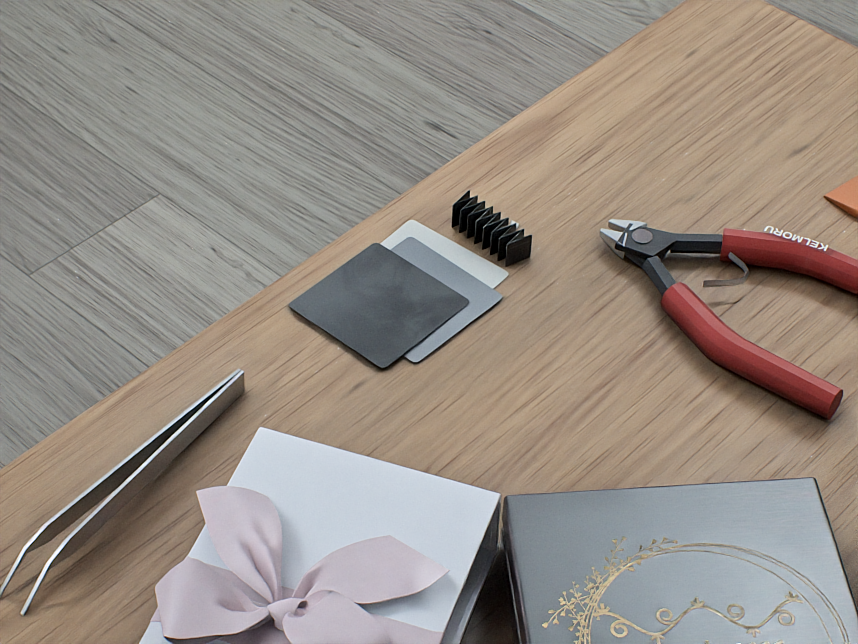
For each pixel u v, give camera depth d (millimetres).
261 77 2272
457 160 765
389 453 649
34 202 2097
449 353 685
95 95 2239
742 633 563
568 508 597
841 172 765
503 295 708
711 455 652
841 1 2418
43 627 593
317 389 671
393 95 2253
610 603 570
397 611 562
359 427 658
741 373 674
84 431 653
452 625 595
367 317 695
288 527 584
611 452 652
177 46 2314
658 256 715
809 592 575
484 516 589
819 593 575
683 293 691
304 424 658
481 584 607
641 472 646
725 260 720
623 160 768
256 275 2020
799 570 581
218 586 551
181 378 673
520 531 590
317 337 690
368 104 2239
